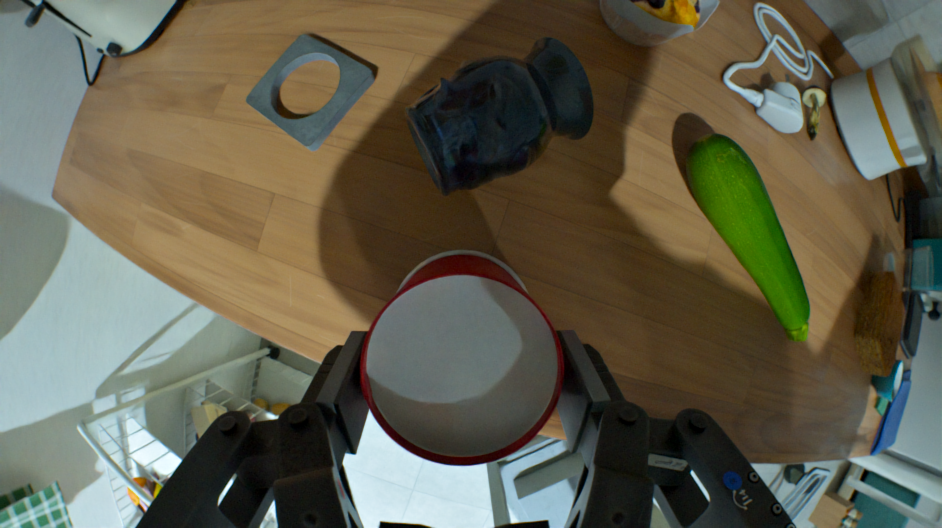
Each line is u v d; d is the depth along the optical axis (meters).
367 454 1.095
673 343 0.204
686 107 0.204
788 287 0.170
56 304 0.236
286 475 0.052
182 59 0.198
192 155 0.199
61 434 0.215
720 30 0.206
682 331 0.204
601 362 0.096
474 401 0.095
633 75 0.204
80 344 0.295
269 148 0.200
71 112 0.186
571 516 0.059
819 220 0.207
